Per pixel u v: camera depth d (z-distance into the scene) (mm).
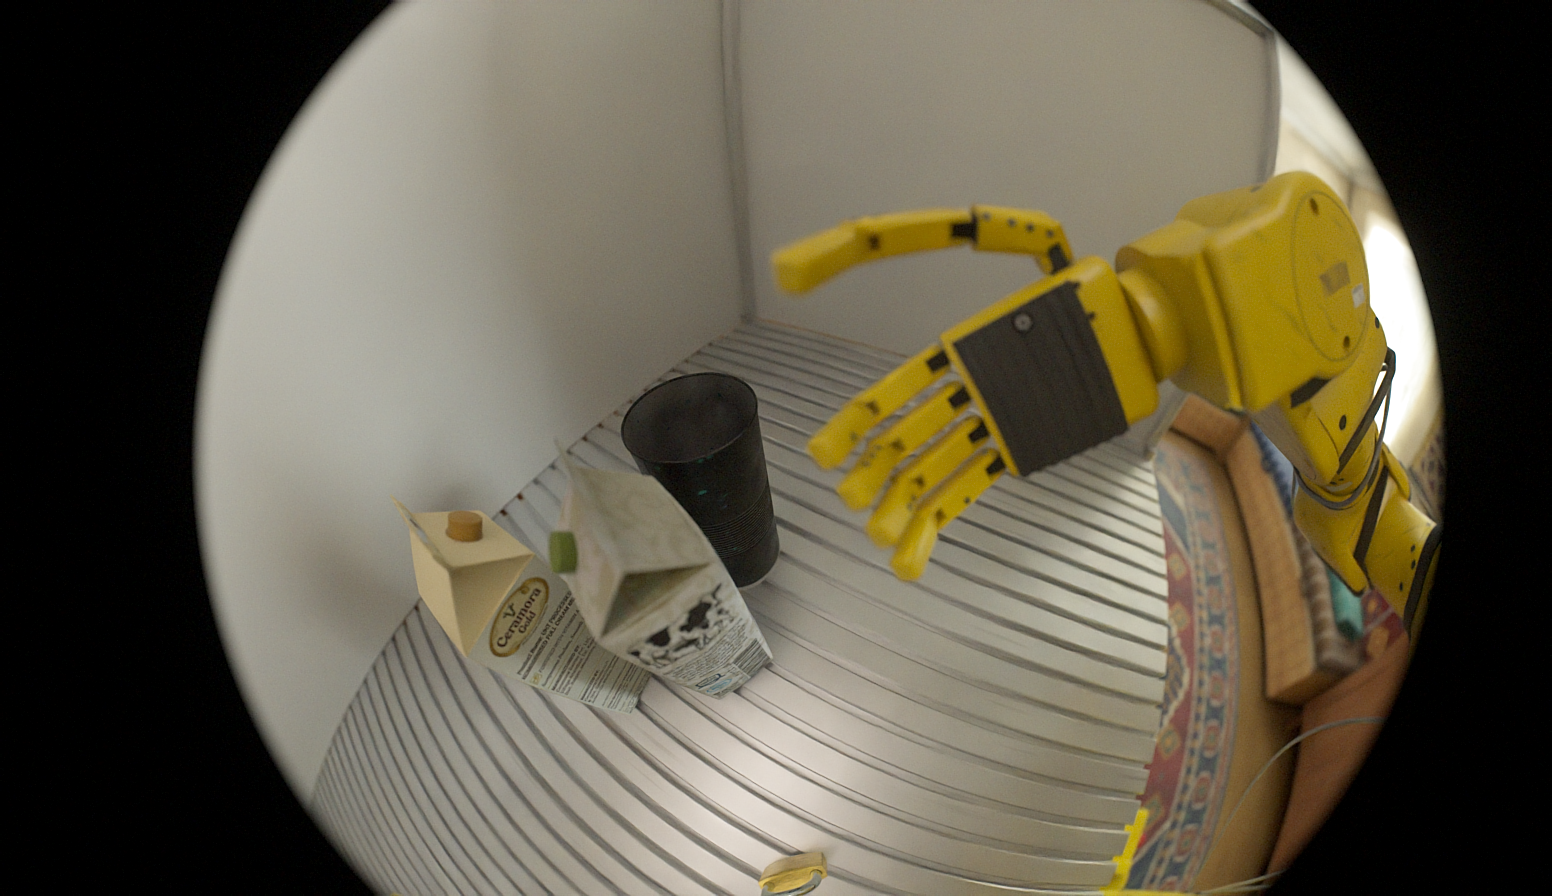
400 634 251
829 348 697
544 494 442
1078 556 373
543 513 418
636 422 262
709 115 442
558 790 191
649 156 404
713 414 314
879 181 477
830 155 478
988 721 263
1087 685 275
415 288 214
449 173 182
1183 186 239
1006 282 491
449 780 151
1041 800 194
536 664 158
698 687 222
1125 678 261
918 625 332
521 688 257
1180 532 1162
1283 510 813
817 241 94
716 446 343
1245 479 1179
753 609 349
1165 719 656
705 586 156
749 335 741
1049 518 415
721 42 353
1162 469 1438
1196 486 1344
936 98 344
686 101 391
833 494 448
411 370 244
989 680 286
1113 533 393
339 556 173
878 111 393
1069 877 125
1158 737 622
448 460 322
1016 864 152
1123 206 316
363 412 195
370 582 218
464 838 106
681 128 417
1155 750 594
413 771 133
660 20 249
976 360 141
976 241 118
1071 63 212
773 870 157
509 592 140
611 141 339
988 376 142
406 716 182
